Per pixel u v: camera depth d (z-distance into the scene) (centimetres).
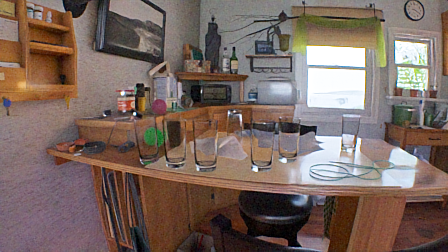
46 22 62.4
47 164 72.3
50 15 65.0
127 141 78.4
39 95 59.9
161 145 87.4
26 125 63.3
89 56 93.0
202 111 155.0
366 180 49.5
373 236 64.5
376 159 66.6
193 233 129.3
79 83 88.6
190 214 137.4
